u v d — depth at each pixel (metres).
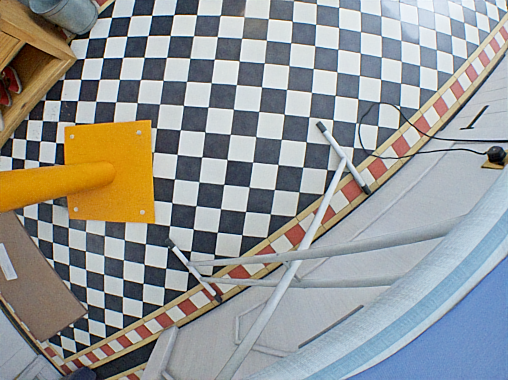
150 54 0.992
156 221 1.016
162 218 1.013
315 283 0.475
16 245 1.099
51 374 1.089
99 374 1.098
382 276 0.353
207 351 0.745
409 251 0.534
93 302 1.070
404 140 0.897
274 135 0.954
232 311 0.897
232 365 0.351
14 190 0.489
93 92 1.025
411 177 0.796
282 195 0.960
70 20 0.880
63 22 0.873
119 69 1.009
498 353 0.084
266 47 0.944
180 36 0.976
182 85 0.983
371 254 0.642
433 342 0.089
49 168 0.651
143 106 1.003
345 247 0.373
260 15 0.939
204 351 0.755
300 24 0.924
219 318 0.908
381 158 0.906
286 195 0.958
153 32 0.987
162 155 1.002
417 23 0.863
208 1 0.958
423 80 0.875
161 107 0.996
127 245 1.035
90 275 1.064
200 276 0.989
